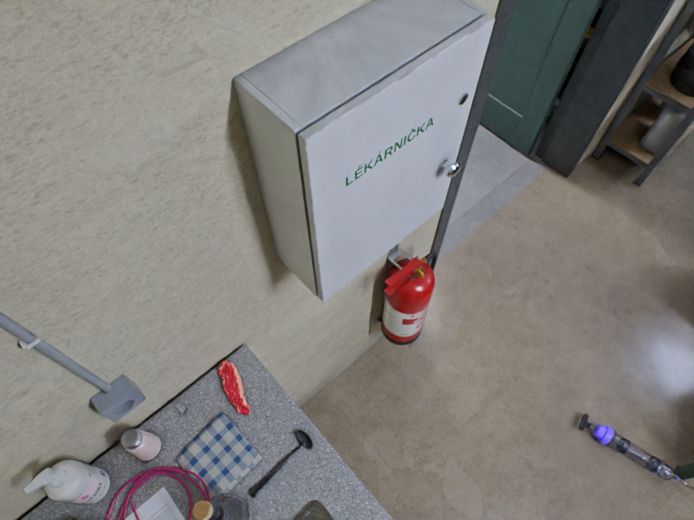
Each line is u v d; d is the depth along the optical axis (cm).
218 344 112.6
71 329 75.3
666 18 191.4
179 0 52.7
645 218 247.9
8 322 63.9
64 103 51.5
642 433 195.7
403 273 142.2
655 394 203.4
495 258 236.8
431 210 106.1
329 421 198.9
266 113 62.7
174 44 55.7
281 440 108.3
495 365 210.1
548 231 244.4
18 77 46.9
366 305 170.7
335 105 61.7
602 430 190.3
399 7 71.7
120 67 53.1
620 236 242.6
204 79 61.6
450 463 190.6
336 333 168.3
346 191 74.2
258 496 102.8
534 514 181.6
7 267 60.1
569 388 204.9
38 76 48.0
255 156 76.1
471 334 217.3
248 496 102.8
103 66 51.8
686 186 257.9
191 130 65.6
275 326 128.3
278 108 61.4
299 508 101.6
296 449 106.8
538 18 216.4
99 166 59.5
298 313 133.2
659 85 224.1
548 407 201.1
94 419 97.2
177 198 72.2
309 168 63.4
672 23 202.8
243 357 118.0
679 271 232.5
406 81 65.5
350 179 72.6
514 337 216.4
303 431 106.9
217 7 56.3
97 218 64.5
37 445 89.6
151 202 69.2
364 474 188.8
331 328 161.1
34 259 62.0
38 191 56.2
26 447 87.7
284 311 125.9
